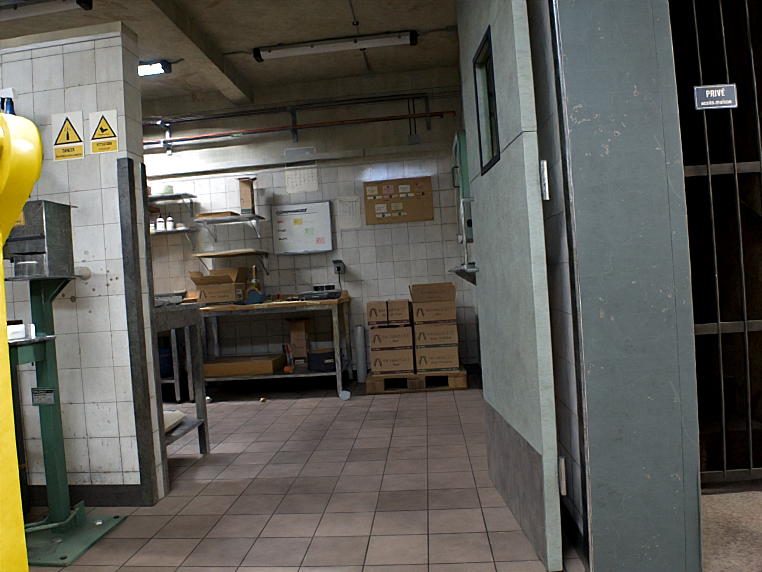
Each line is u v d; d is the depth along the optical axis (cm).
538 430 159.6
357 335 487.9
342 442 310.4
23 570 114.0
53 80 232.1
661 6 147.7
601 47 149.1
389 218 499.4
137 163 238.2
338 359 436.3
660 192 148.3
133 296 229.5
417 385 434.1
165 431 270.8
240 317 513.7
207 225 515.3
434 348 433.7
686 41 271.0
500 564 166.2
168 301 259.0
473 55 210.8
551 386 156.6
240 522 210.0
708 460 224.8
